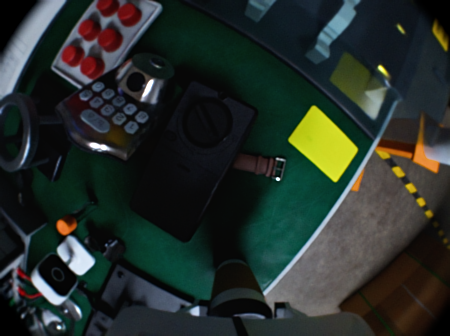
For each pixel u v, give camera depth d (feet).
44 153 0.732
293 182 0.887
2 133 0.536
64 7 0.638
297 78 0.806
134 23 0.696
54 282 0.626
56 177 0.781
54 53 0.697
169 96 0.653
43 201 0.830
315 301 4.259
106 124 0.485
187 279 0.948
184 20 0.730
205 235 0.908
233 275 0.777
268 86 0.806
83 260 0.874
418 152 1.450
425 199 3.999
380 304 3.575
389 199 3.882
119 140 0.490
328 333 0.416
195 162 0.660
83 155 0.807
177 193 0.673
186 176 0.666
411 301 3.021
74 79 0.723
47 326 0.674
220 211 0.891
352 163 0.890
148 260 0.917
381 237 4.058
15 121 0.737
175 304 0.932
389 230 4.045
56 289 0.612
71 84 0.741
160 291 0.911
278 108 0.825
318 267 4.050
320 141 0.858
